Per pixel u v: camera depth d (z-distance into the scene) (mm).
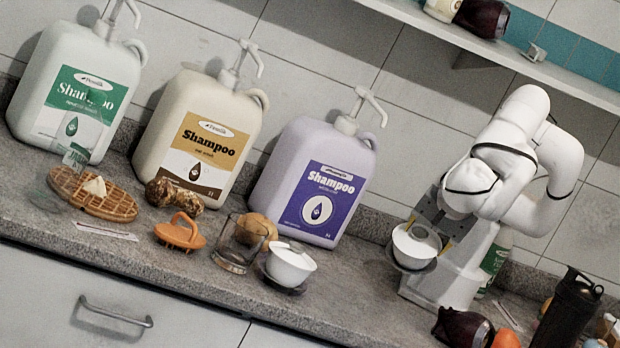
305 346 2943
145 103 3235
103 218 2837
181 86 3097
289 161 3207
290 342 2929
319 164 3200
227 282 2850
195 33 3206
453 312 3106
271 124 3343
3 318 2726
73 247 2688
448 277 3267
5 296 2710
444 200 2959
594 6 3469
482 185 2905
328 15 3281
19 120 2996
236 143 3131
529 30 3444
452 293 3275
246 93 3172
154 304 2807
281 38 3270
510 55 3277
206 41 3221
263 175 3280
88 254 2702
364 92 3207
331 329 2919
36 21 3094
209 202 3167
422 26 3131
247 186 3359
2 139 2970
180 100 3074
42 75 2969
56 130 3010
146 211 2988
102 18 3133
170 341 2848
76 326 2777
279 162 3240
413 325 3129
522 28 3436
